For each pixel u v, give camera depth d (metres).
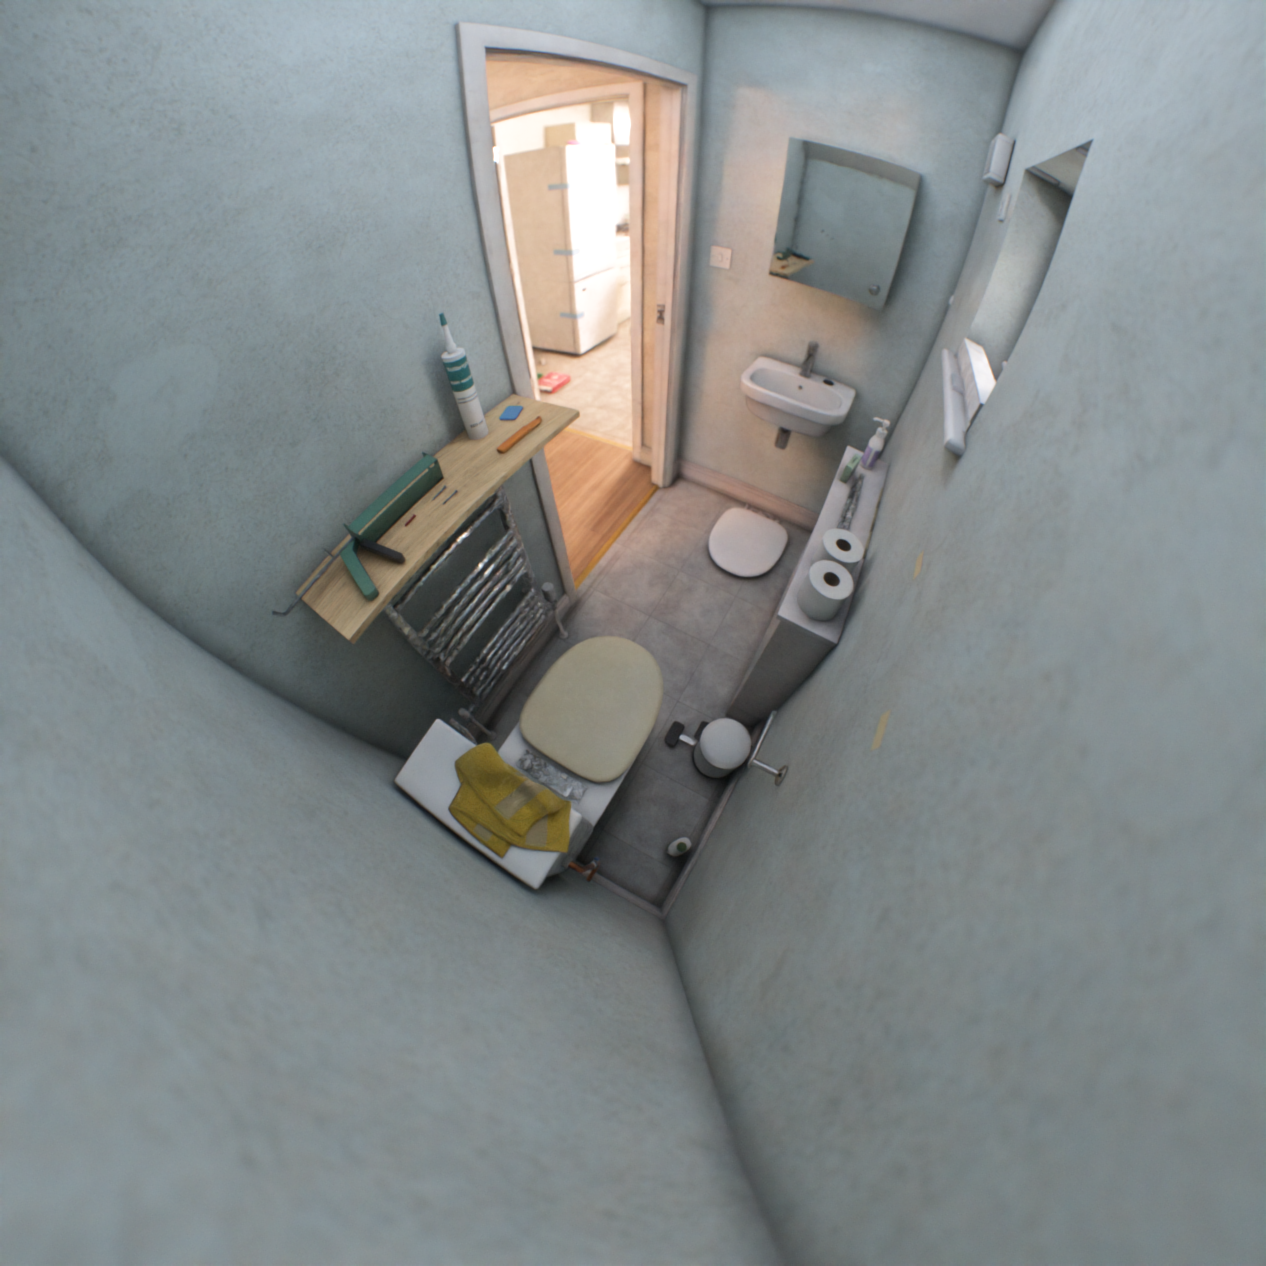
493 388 0.884
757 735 1.528
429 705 1.259
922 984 0.165
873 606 0.757
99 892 0.053
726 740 1.367
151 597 0.370
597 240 2.327
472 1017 0.232
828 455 1.748
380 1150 0.063
